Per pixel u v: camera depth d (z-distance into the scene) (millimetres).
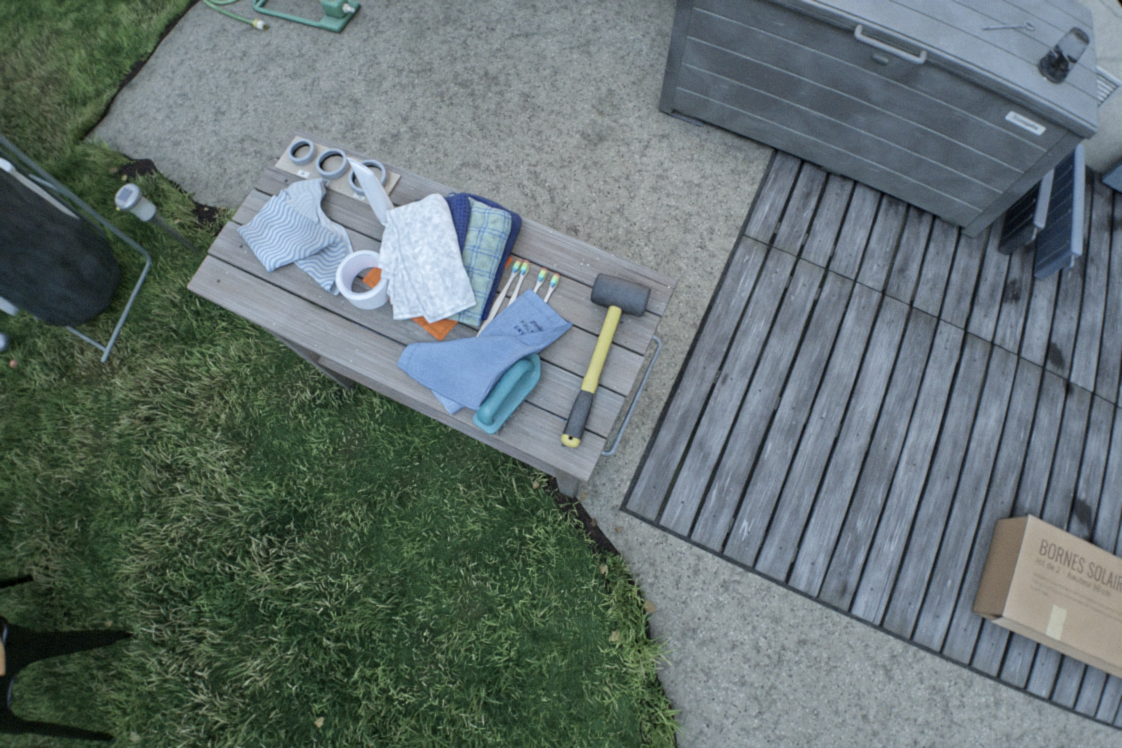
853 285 1859
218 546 1669
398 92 2137
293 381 1831
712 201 1959
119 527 1692
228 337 1883
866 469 1682
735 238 1916
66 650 1399
